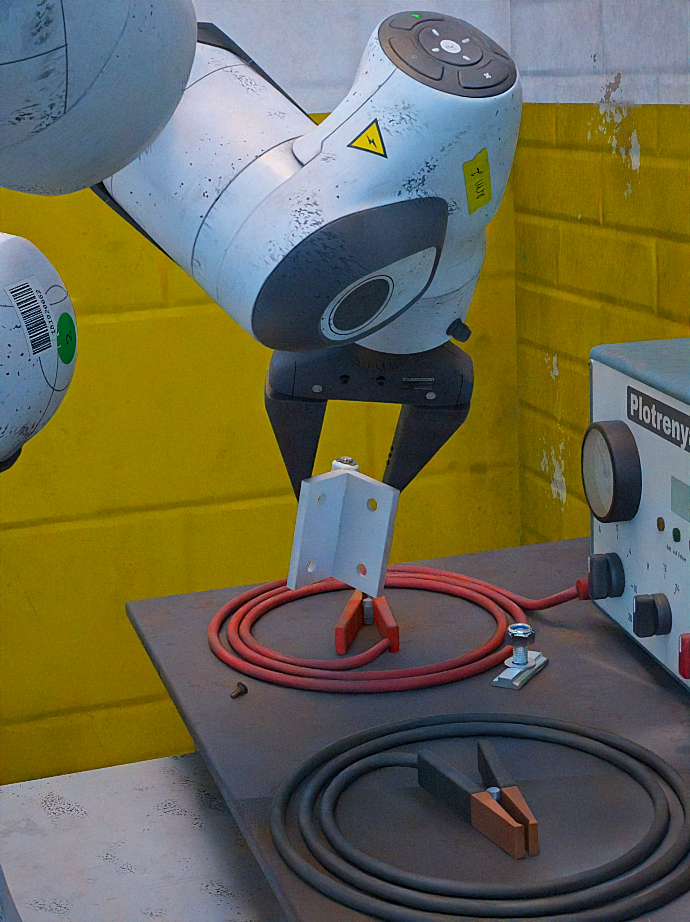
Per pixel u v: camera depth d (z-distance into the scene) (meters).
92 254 1.819
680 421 0.902
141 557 1.919
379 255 0.707
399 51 0.712
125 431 1.878
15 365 0.674
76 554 1.894
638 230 1.653
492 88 0.715
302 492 0.990
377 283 0.721
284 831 0.801
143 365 1.867
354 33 1.854
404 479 0.997
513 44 1.906
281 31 1.827
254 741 0.927
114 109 0.503
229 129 0.717
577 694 0.973
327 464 1.965
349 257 0.700
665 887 0.728
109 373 1.857
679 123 1.545
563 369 1.876
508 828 0.775
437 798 0.842
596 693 0.974
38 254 0.704
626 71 1.638
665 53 1.556
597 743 0.884
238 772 0.887
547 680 0.998
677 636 0.937
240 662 1.033
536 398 1.964
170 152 0.723
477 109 0.710
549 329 1.902
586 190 1.761
